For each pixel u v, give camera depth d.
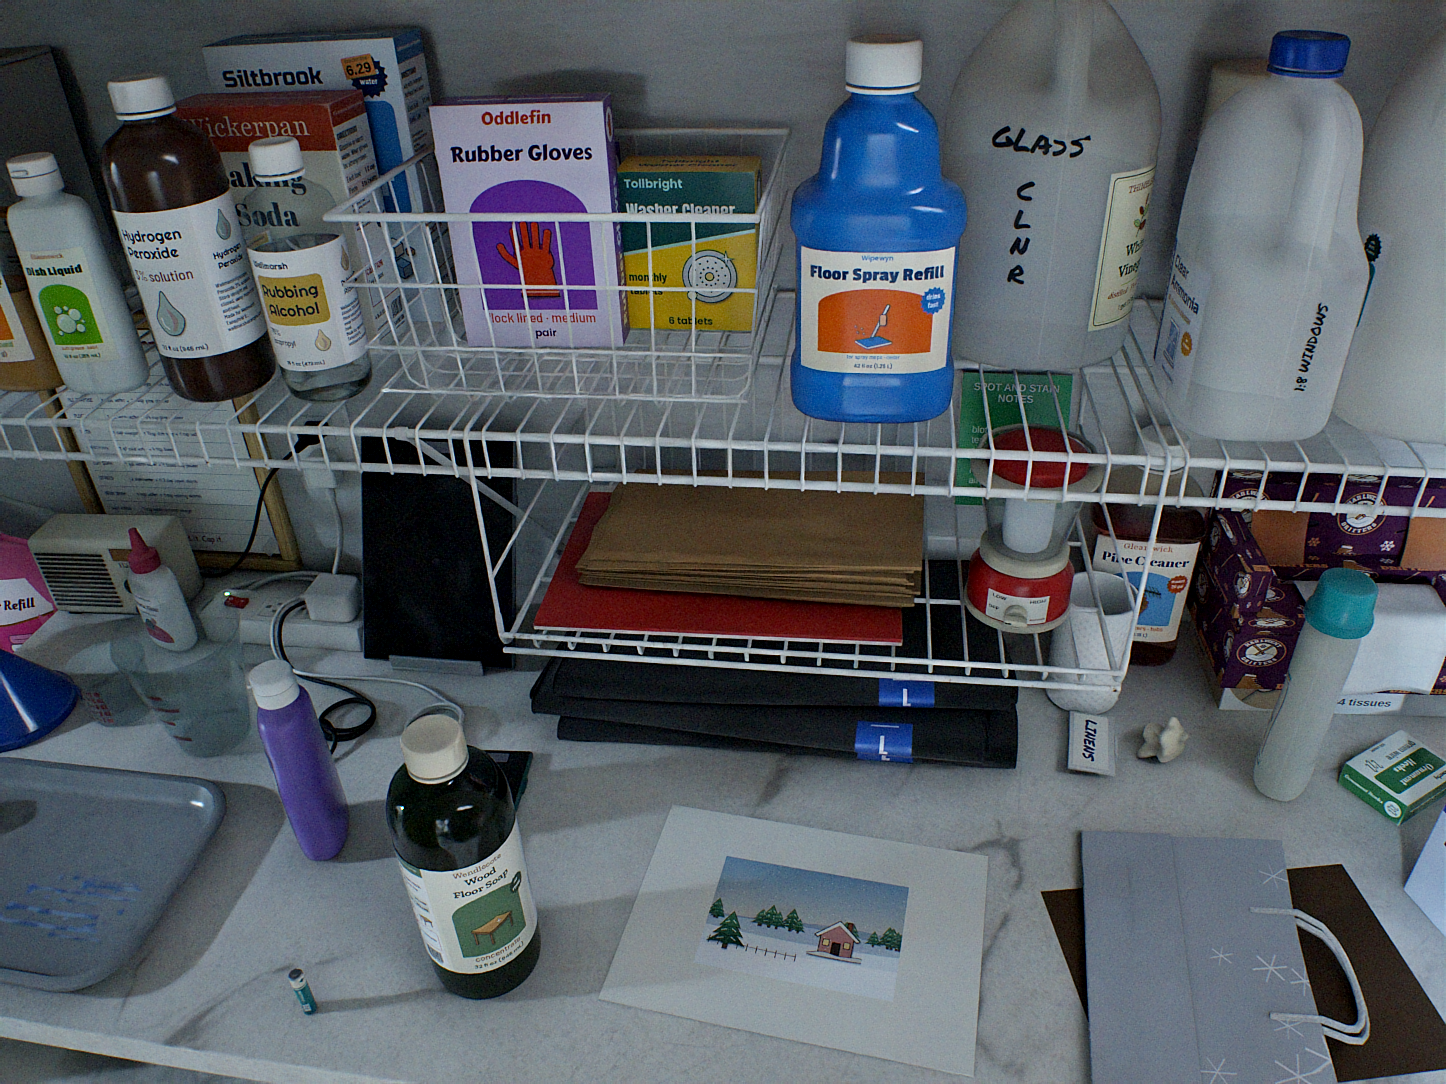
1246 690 0.986
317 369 0.783
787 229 0.955
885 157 0.648
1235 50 0.821
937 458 1.059
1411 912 0.803
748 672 0.956
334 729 1.000
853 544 0.887
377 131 0.854
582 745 0.999
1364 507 0.696
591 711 0.973
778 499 0.961
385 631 1.097
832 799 0.931
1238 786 0.921
